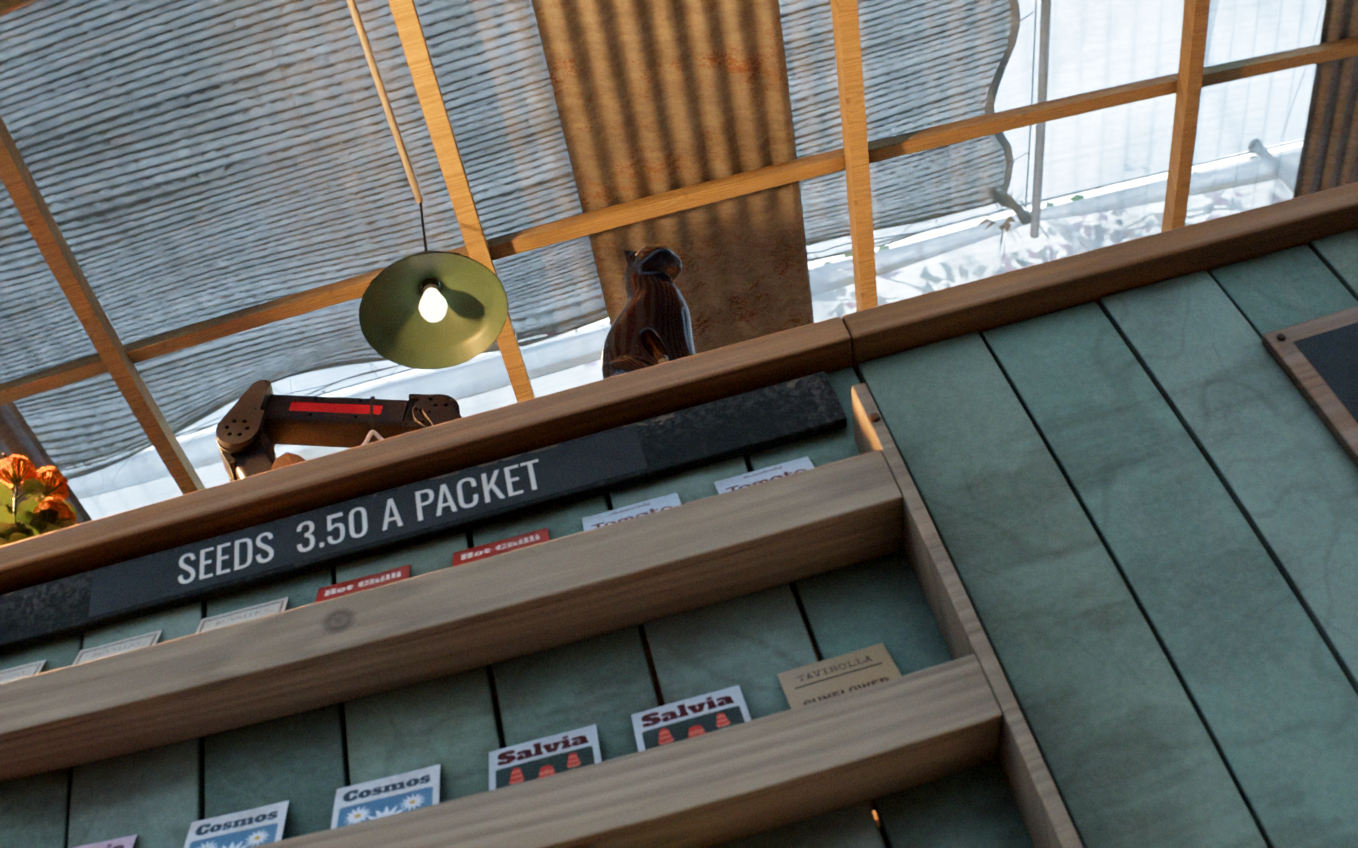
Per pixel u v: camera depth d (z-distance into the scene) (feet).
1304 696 2.590
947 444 3.265
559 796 2.486
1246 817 2.418
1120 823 2.466
